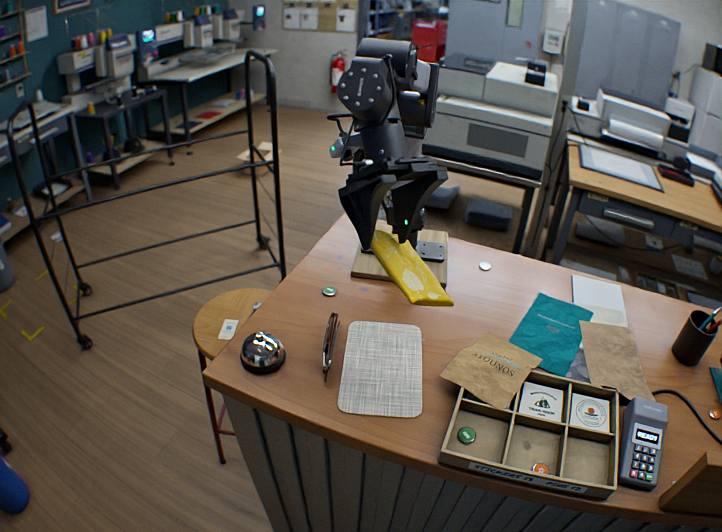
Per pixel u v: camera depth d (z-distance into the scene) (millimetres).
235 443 1692
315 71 4943
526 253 2759
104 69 2992
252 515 1431
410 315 931
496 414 710
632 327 908
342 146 637
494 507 718
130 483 1453
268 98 5083
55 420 1618
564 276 1061
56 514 1241
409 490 783
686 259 2608
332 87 4812
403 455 662
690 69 3209
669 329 900
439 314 936
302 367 803
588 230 2698
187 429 1718
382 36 8682
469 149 2180
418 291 569
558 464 622
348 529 1005
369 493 852
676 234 1767
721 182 1852
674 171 2073
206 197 3371
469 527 798
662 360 819
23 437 1493
